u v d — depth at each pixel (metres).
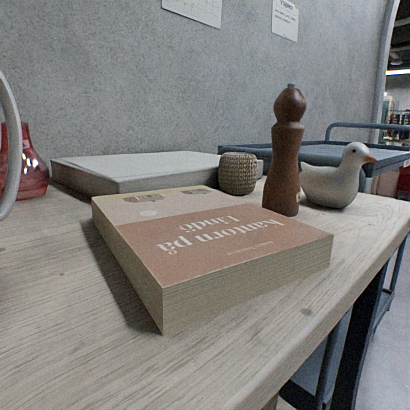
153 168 0.499
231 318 0.185
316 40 1.358
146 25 0.732
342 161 0.422
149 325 0.176
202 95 0.913
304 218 0.391
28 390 0.128
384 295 1.304
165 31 0.775
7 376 0.135
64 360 0.145
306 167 0.487
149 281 0.180
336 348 0.983
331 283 0.229
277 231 0.251
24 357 0.145
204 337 0.167
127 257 0.223
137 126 0.770
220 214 0.294
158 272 0.177
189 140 0.909
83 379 0.134
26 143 0.441
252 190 0.518
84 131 0.674
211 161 0.619
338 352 0.963
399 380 1.103
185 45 0.830
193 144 0.925
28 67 0.565
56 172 0.559
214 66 0.925
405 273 1.939
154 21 0.745
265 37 1.080
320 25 1.362
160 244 0.217
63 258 0.258
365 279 0.261
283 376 0.161
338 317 0.219
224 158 0.504
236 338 0.167
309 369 0.894
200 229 0.250
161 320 0.168
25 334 0.162
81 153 0.679
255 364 0.148
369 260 0.270
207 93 0.926
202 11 0.846
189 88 0.870
